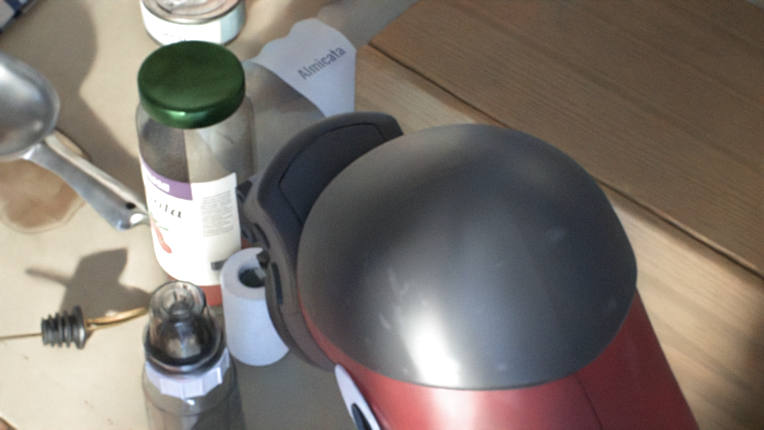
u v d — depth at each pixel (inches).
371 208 14.34
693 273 28.21
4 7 41.10
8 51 40.54
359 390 16.02
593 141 29.75
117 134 38.53
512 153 14.20
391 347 14.14
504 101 30.43
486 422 14.12
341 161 18.51
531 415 14.03
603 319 14.11
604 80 31.04
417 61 31.15
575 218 14.08
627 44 31.88
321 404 32.98
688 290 28.69
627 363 14.42
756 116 30.51
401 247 13.84
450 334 13.78
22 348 33.63
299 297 18.02
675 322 29.70
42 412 32.46
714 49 31.91
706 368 30.02
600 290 14.12
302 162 18.38
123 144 38.29
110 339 33.93
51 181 37.21
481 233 13.66
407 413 14.66
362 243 14.22
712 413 30.96
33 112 38.50
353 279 14.30
